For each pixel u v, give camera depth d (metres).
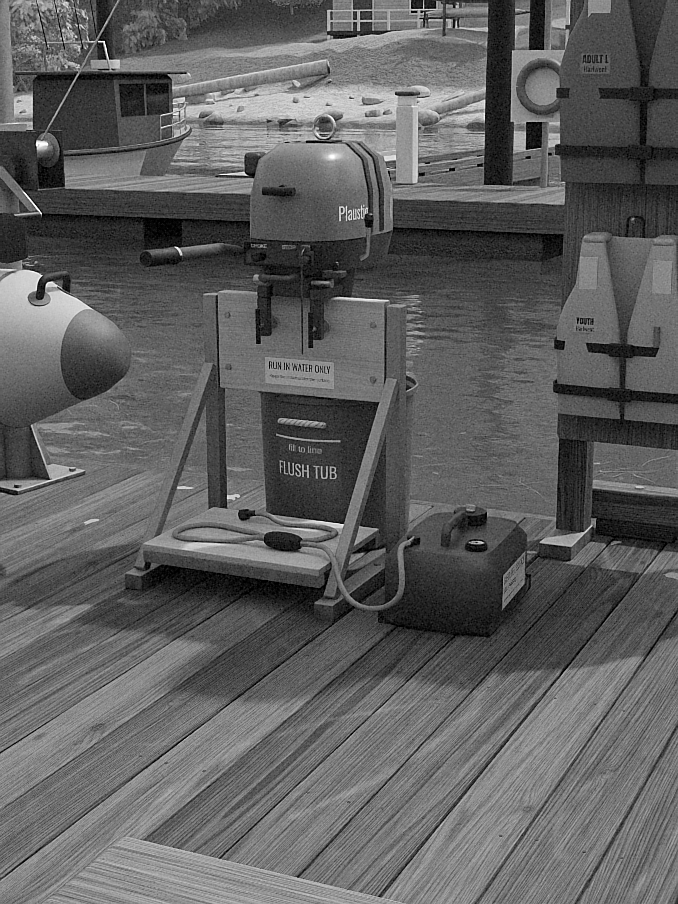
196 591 3.728
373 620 3.523
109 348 3.797
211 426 4.032
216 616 3.555
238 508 4.445
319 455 3.946
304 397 3.910
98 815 2.592
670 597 3.671
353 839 2.509
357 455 3.948
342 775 2.741
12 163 4.401
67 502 4.511
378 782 2.713
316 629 3.467
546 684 3.148
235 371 3.962
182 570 3.887
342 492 3.970
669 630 3.453
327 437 3.928
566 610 3.584
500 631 3.451
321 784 2.707
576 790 2.679
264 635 3.431
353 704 3.053
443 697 3.085
